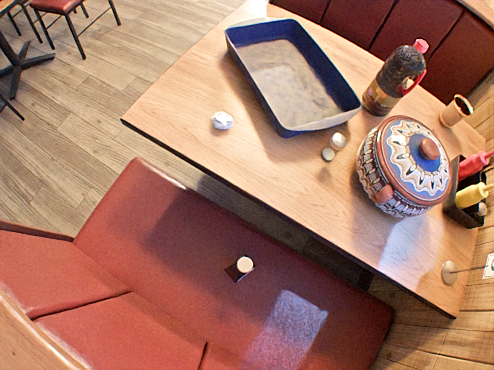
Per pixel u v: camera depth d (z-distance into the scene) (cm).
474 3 74.9
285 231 140.7
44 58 160.6
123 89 160.1
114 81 161.7
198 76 75.5
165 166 145.8
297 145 70.9
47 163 139.4
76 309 45.1
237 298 85.0
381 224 66.2
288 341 81.8
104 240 86.4
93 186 138.2
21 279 39.3
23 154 139.5
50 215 130.3
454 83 106.4
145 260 86.0
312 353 80.9
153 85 73.1
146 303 76.2
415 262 63.7
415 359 65.8
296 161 69.4
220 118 68.2
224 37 82.2
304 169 68.9
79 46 154.6
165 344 56.0
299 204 65.7
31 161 138.7
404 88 66.2
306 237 140.7
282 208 64.9
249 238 91.8
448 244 66.3
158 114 70.1
